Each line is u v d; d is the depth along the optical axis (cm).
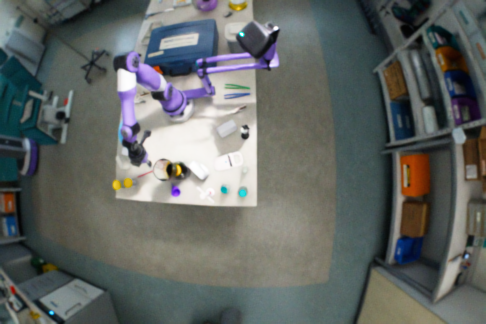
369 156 153.1
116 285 156.4
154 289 154.0
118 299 154.6
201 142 81.9
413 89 106.5
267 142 160.4
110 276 157.7
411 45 114.7
